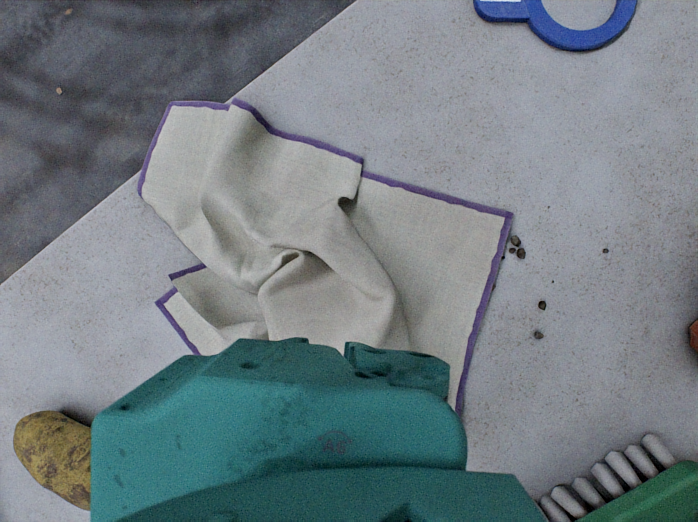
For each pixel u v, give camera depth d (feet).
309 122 0.771
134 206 0.788
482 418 0.797
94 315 0.803
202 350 0.798
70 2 3.597
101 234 0.793
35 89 3.651
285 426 0.188
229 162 0.705
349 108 0.768
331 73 0.765
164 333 0.802
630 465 0.753
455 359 0.787
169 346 0.803
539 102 0.759
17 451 0.721
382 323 0.633
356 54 0.762
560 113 0.759
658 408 0.788
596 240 0.772
